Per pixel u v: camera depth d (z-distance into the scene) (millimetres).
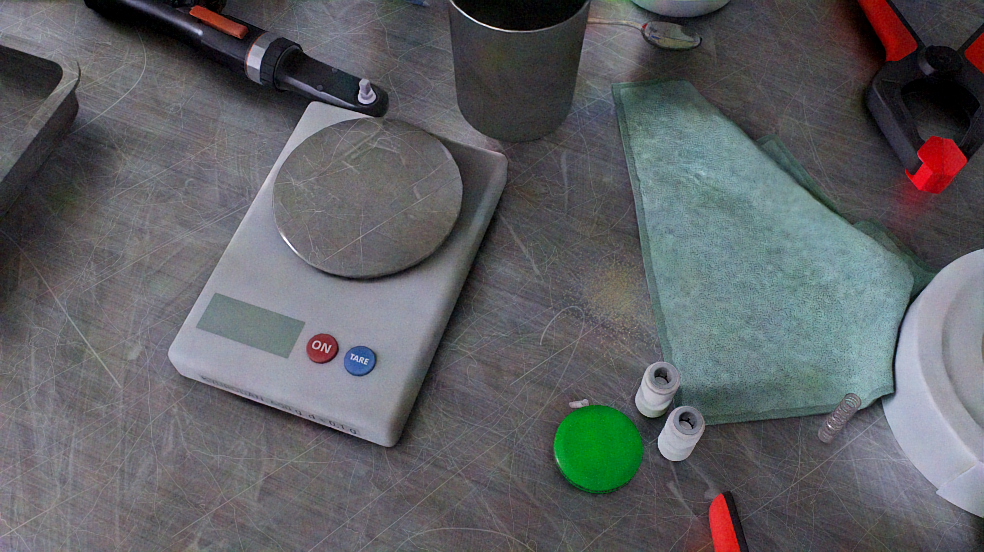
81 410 540
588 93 658
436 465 525
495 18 642
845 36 687
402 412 508
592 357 558
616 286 582
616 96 654
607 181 621
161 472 522
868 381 535
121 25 690
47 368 553
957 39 686
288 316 531
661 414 532
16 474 521
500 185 589
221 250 594
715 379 548
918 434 508
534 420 538
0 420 537
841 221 575
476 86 596
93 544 502
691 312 569
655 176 613
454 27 570
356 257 537
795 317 566
